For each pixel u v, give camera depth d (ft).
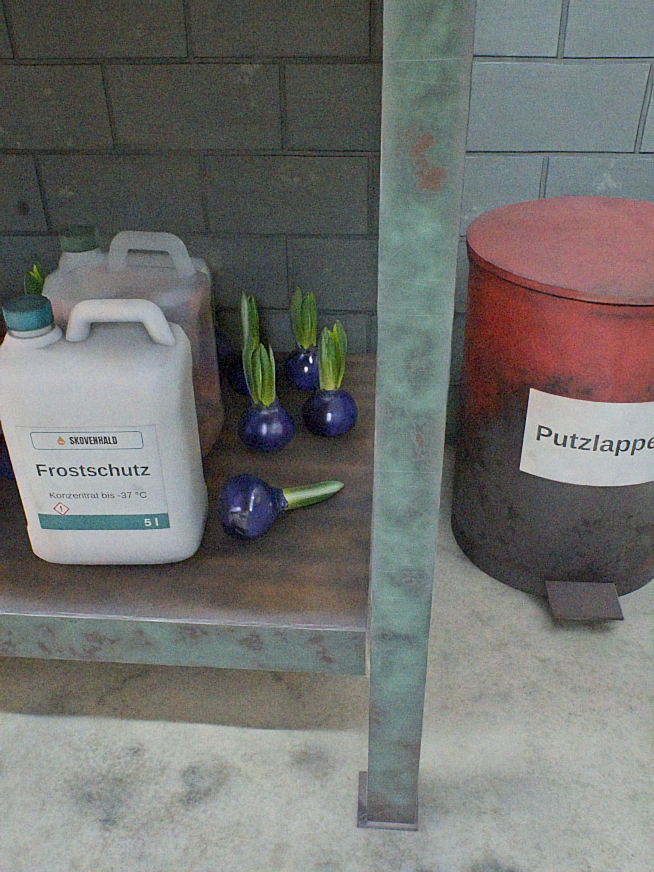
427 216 1.661
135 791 2.937
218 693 3.297
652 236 3.190
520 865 2.694
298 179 4.013
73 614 2.786
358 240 4.157
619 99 3.705
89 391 2.568
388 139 1.585
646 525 3.514
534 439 3.323
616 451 3.241
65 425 2.645
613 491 3.356
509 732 3.125
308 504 3.234
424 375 1.858
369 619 3.624
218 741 3.109
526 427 3.318
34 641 2.858
